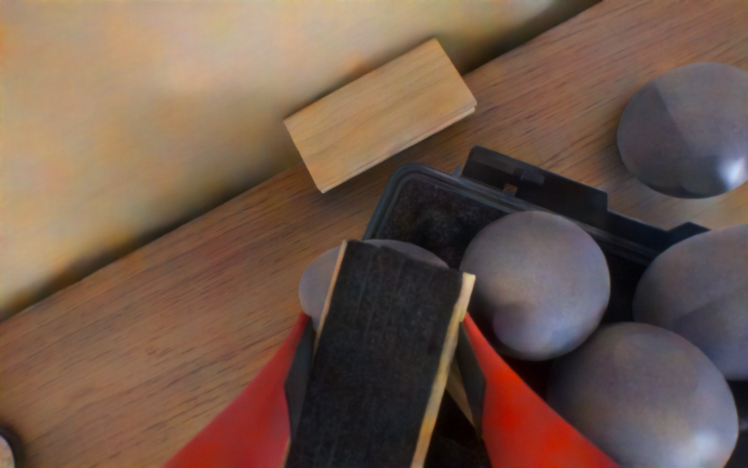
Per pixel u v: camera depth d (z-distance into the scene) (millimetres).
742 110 158
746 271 140
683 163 165
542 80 239
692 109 165
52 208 211
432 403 132
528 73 241
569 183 200
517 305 131
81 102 161
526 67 242
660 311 157
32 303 297
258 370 233
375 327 127
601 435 131
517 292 132
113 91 163
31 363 251
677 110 169
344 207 242
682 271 153
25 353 253
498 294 136
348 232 239
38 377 249
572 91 236
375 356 126
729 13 232
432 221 212
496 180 213
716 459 123
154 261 252
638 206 221
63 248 250
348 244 130
